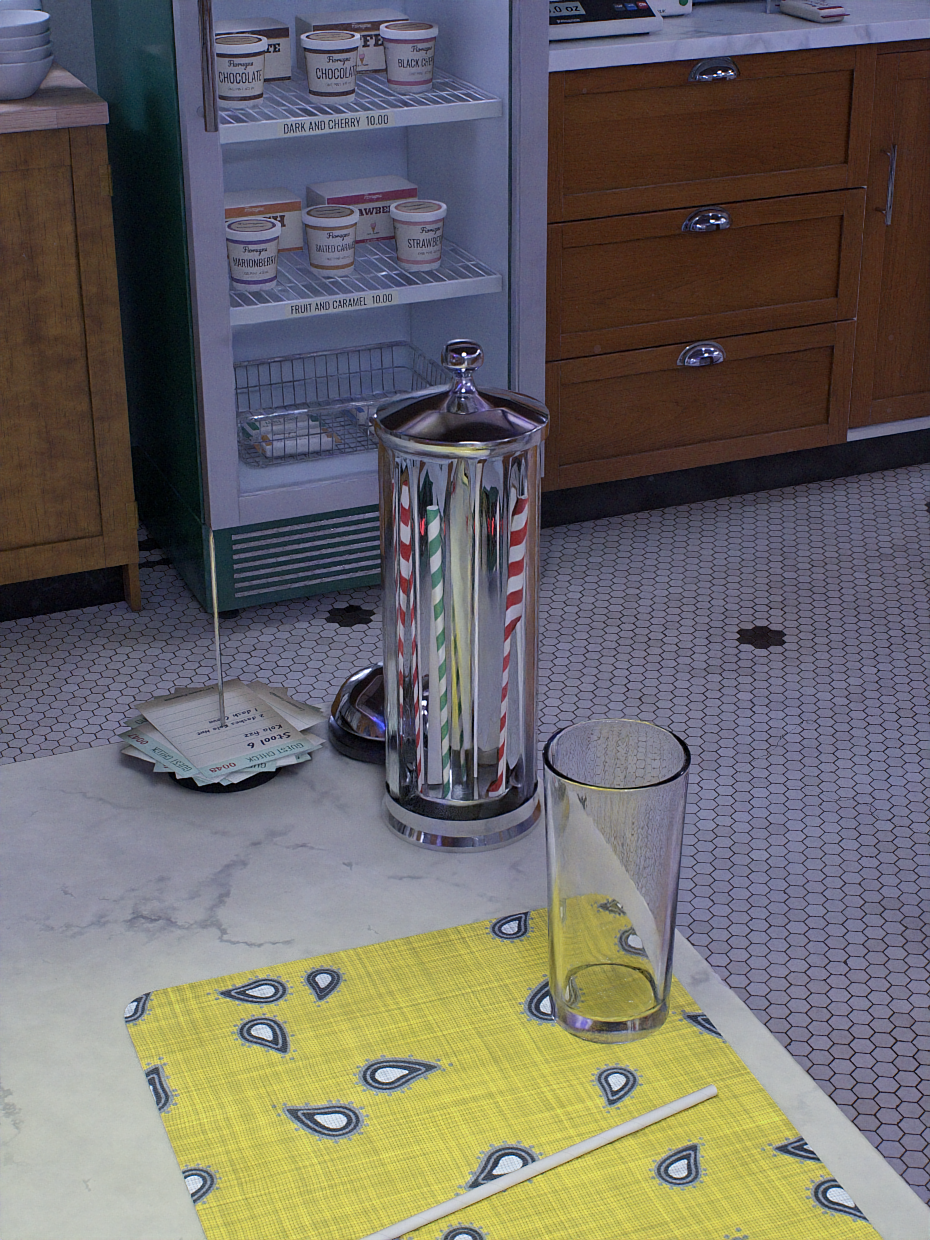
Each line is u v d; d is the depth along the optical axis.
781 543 3.993
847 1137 0.989
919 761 3.237
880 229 4.030
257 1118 1.002
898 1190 0.955
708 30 3.739
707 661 3.548
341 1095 1.017
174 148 3.327
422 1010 1.078
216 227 3.338
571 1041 1.054
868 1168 0.969
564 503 4.058
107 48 3.628
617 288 3.844
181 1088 1.023
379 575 3.754
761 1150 0.979
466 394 1.145
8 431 3.504
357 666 3.539
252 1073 1.033
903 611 3.720
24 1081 1.030
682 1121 0.998
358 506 3.635
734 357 3.991
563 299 3.810
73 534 3.621
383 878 1.193
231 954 1.126
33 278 3.417
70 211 3.397
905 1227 0.934
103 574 3.742
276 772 1.297
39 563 3.610
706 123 3.780
